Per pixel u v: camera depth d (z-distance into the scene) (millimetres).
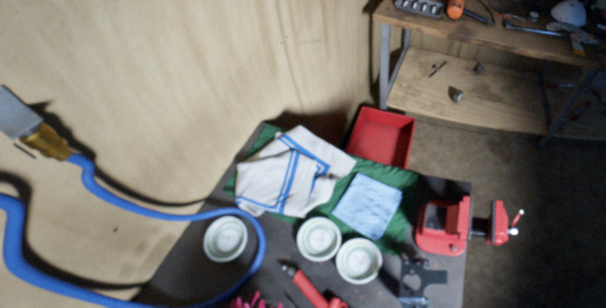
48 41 137
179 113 340
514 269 1009
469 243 1108
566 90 2093
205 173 396
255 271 312
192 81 376
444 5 1414
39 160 119
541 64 2219
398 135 1619
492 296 876
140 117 257
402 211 539
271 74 668
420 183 619
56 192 130
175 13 327
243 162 487
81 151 164
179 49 342
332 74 1145
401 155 1497
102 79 200
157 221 260
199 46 392
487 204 1331
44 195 118
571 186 1507
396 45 2220
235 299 260
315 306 298
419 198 581
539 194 1434
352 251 417
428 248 465
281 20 689
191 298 229
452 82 1925
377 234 471
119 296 167
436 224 477
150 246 236
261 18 594
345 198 520
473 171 1514
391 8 1318
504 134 1820
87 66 180
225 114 475
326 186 523
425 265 435
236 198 406
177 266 256
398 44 2213
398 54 2266
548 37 1411
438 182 633
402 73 1883
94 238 158
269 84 661
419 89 1792
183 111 351
